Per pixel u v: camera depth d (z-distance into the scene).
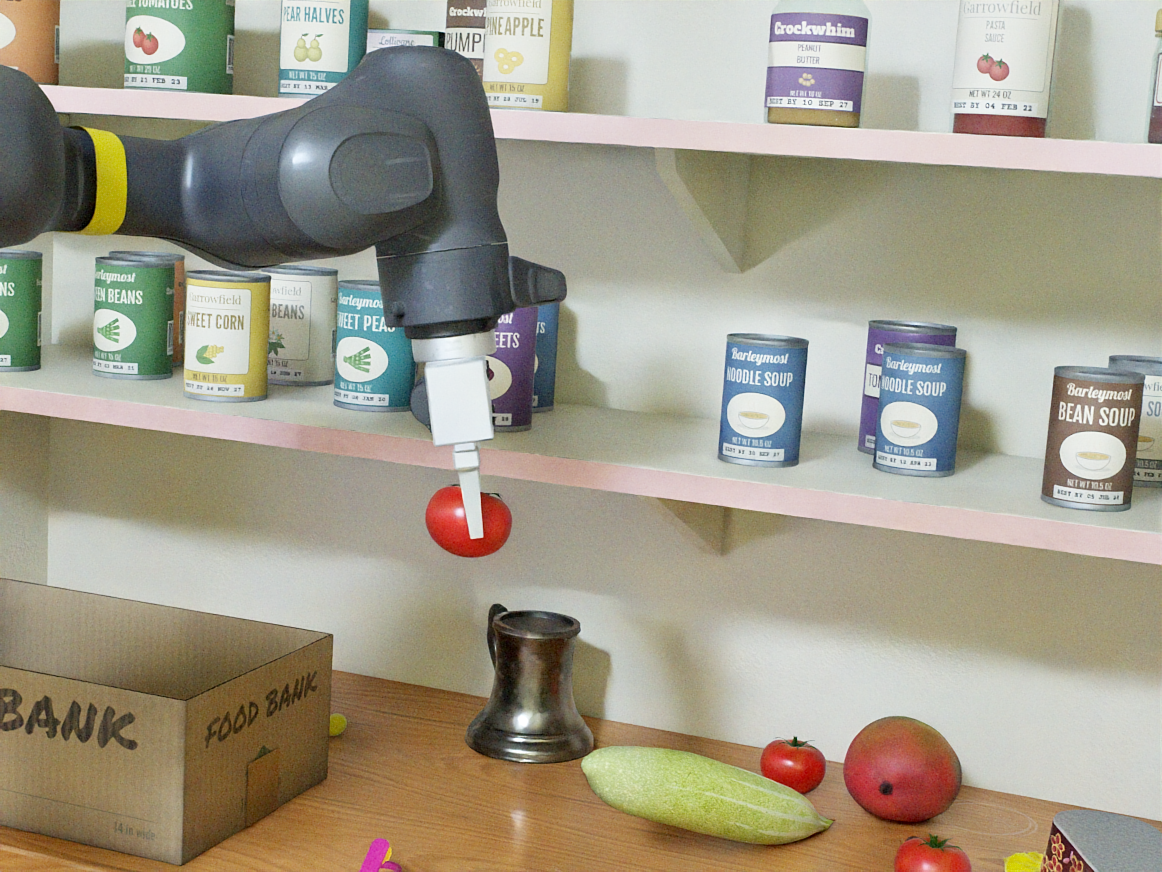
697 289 1.706
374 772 1.595
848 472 1.455
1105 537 1.289
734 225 1.643
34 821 1.403
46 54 1.696
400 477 1.850
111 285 1.717
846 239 1.647
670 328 1.721
